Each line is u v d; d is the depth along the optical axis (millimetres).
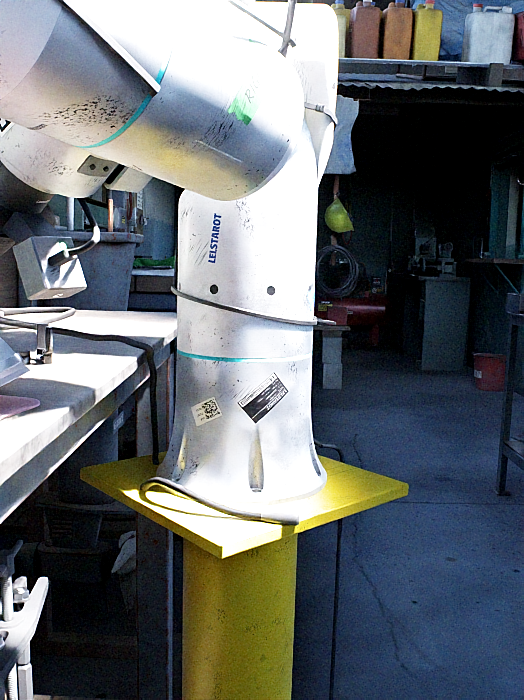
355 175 7641
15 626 864
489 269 5721
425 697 1465
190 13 326
